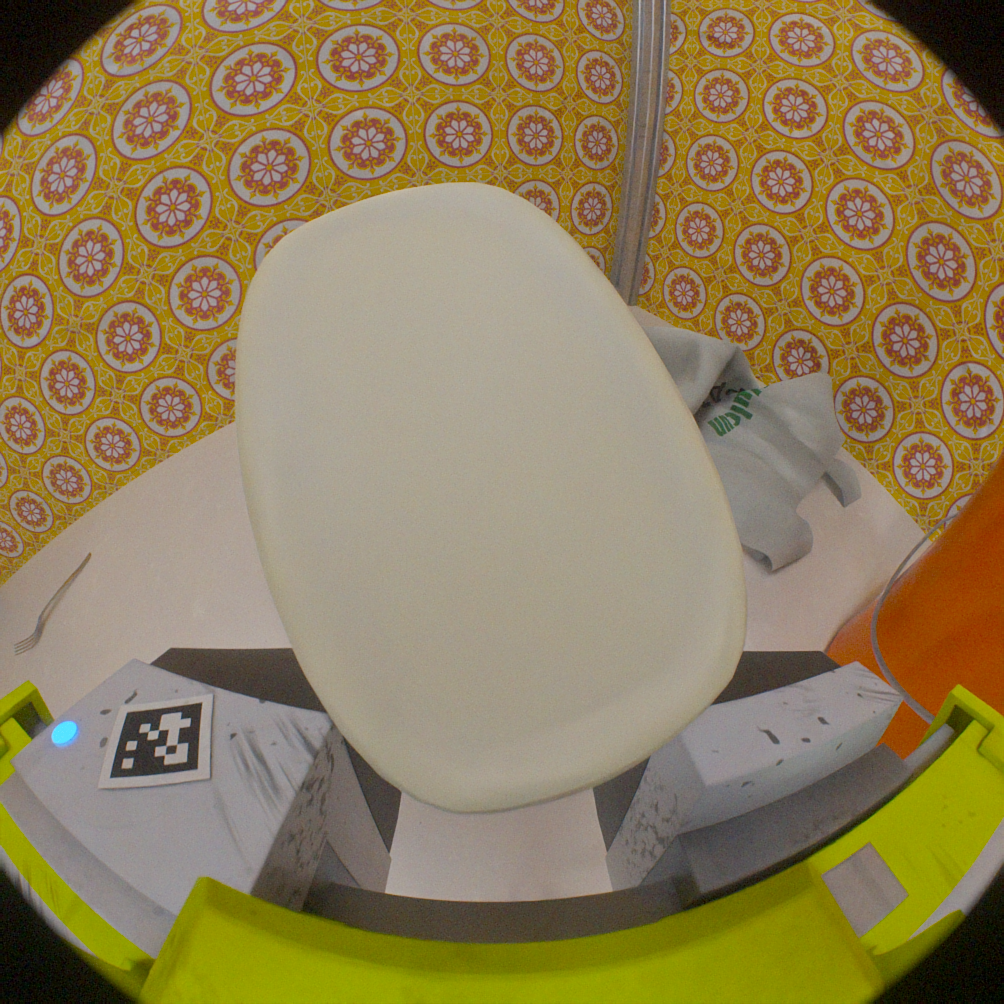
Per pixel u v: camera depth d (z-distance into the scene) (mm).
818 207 220
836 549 251
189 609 228
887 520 267
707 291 427
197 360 304
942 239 109
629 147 347
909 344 206
